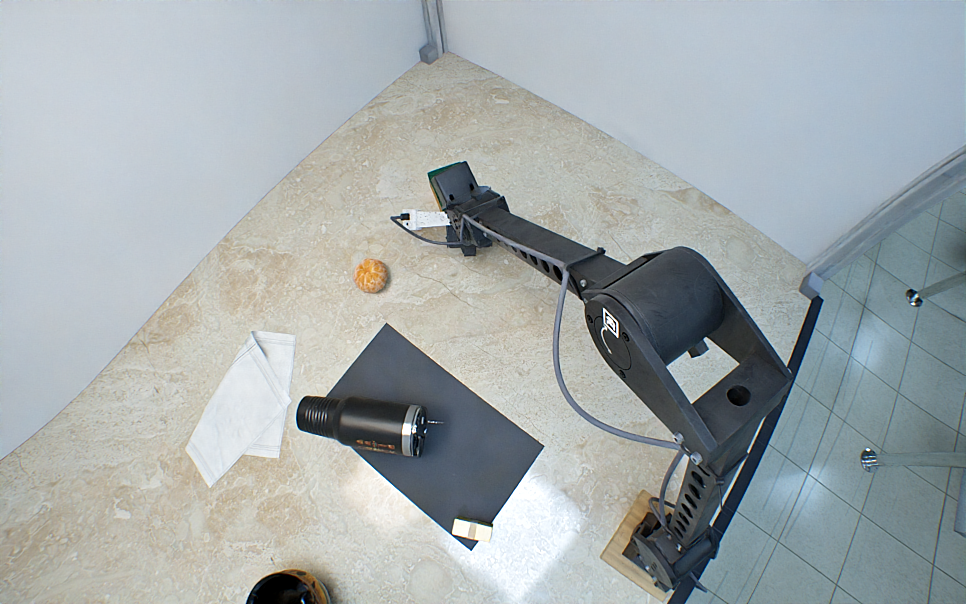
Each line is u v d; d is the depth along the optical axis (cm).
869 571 127.6
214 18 59.5
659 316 26.1
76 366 70.1
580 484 68.3
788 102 62.0
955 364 158.0
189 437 70.6
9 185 50.1
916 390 153.7
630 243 86.0
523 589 61.9
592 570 62.8
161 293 79.8
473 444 70.7
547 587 61.9
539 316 80.0
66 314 64.0
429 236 86.8
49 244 56.8
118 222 64.2
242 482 67.8
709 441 23.1
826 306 170.0
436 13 97.2
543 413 73.1
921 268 177.7
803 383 156.7
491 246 80.3
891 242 183.7
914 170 54.7
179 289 82.7
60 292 61.4
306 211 89.8
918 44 45.1
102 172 57.9
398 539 64.9
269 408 72.7
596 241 86.2
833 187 66.8
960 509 134.4
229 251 86.1
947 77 45.6
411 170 93.6
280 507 66.4
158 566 61.5
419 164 94.3
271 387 74.2
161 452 69.2
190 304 81.3
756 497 140.3
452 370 76.1
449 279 83.0
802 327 78.9
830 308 169.6
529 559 63.7
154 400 73.1
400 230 87.5
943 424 147.7
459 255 85.1
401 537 65.1
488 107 101.2
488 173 93.0
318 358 76.9
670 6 63.5
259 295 82.0
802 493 139.8
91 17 47.8
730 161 79.8
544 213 88.9
